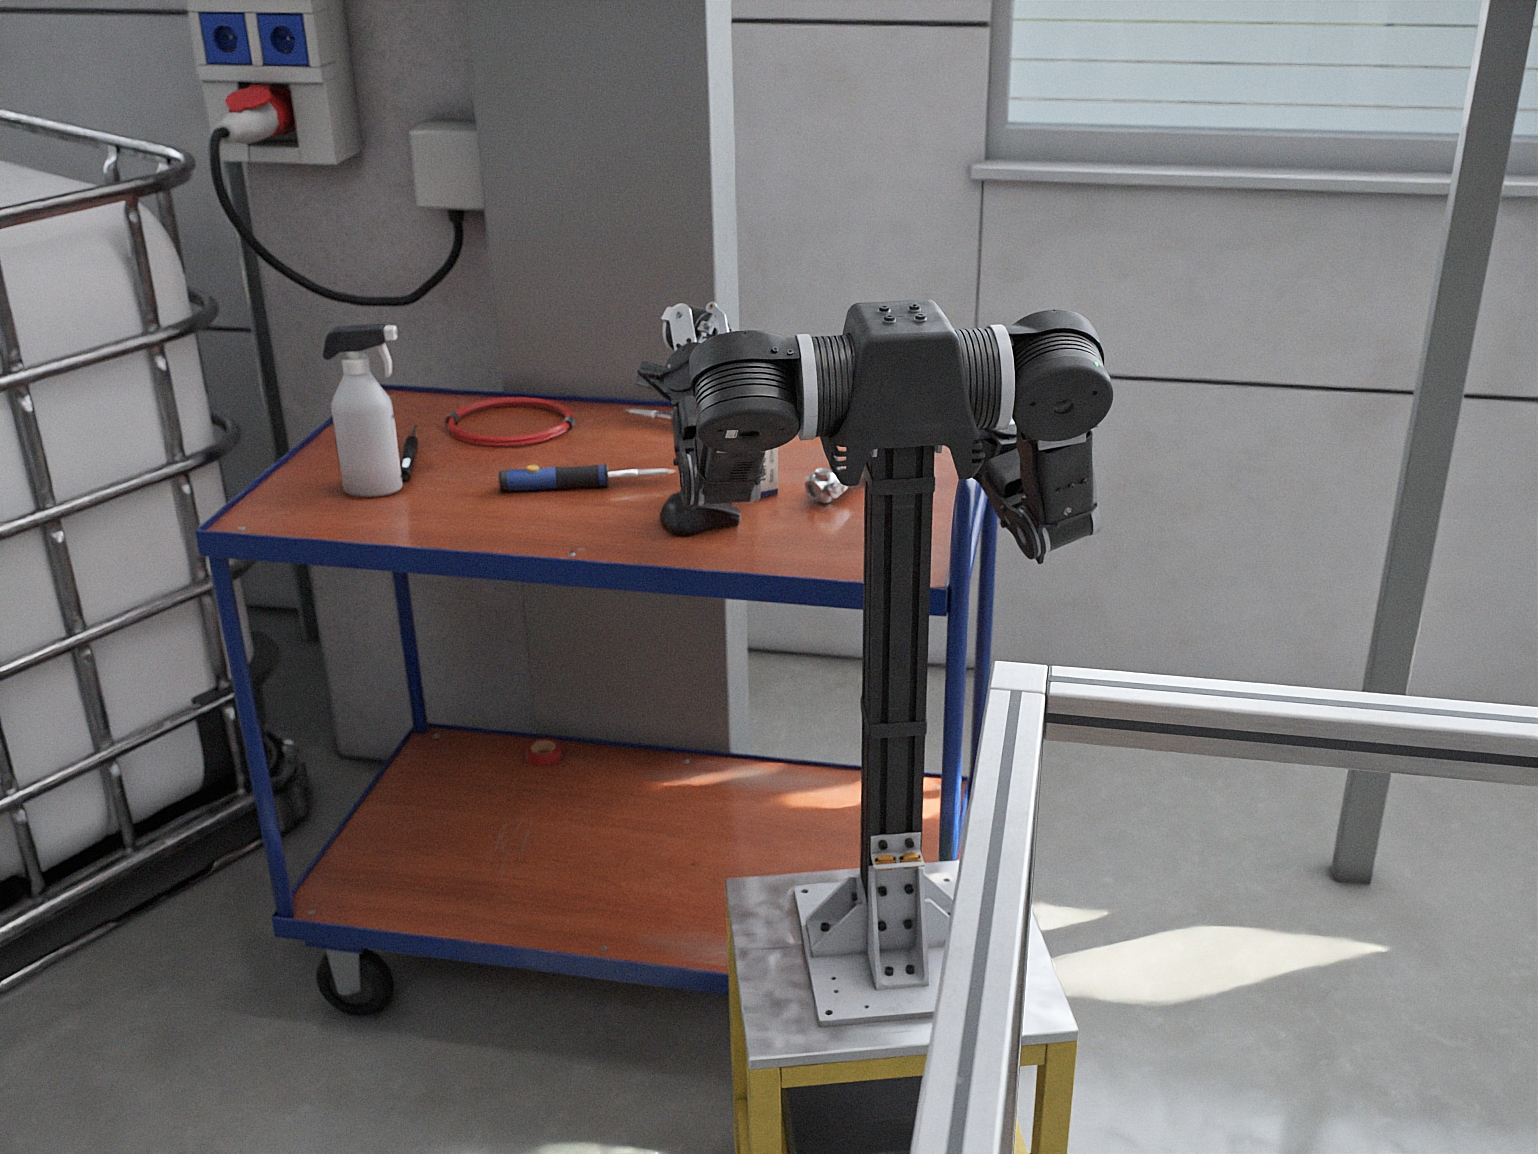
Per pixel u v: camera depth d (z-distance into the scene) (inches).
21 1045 97.13
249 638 111.24
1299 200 112.40
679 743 109.77
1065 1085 71.88
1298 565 124.53
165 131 126.96
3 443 92.14
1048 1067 71.28
